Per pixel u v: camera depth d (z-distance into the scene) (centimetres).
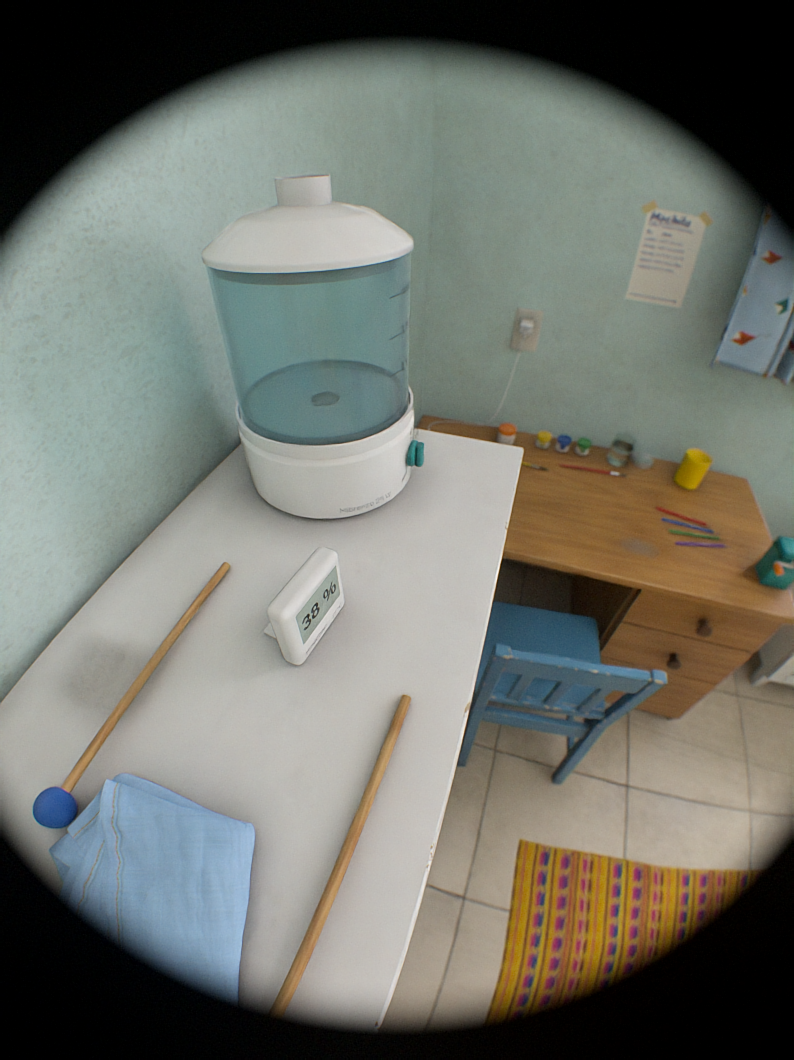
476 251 106.3
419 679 30.0
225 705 28.4
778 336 82.6
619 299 103.0
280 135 43.9
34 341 26.4
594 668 73.9
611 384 118.4
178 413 42.1
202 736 26.9
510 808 114.1
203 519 41.3
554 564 96.7
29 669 29.5
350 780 25.3
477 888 100.4
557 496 112.3
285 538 39.6
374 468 38.1
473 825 111.2
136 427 37.4
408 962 88.7
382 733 27.3
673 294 97.7
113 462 35.9
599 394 121.5
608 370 116.1
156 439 40.1
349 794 24.7
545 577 172.7
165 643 30.5
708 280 92.8
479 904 97.8
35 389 27.5
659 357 109.0
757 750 121.5
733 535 102.5
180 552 38.2
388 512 42.2
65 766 24.9
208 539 39.4
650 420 121.4
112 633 32.1
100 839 20.6
